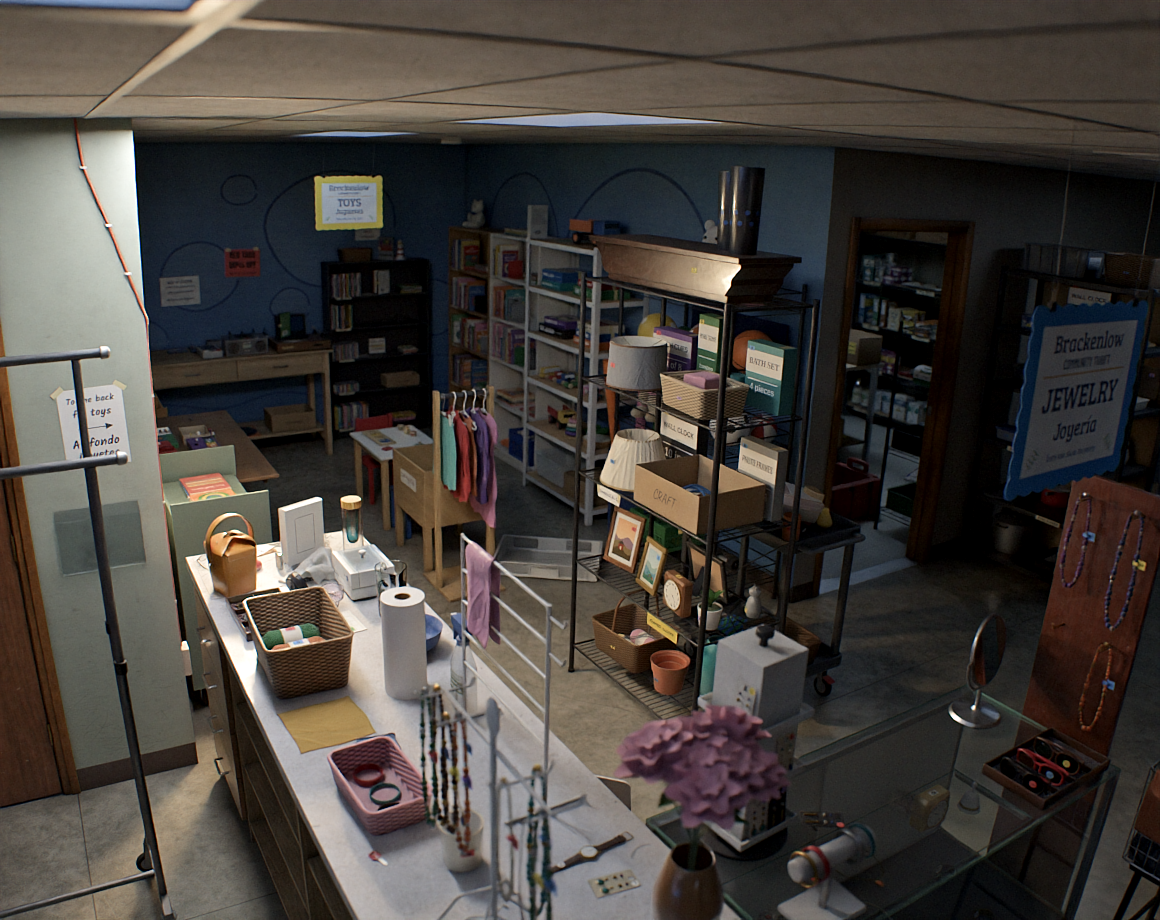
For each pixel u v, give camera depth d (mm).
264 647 2370
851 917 1733
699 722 1497
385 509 5932
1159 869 2238
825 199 4527
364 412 7901
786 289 4802
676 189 5532
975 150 3595
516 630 4772
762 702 1799
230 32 990
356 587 2983
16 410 2901
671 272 3435
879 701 4187
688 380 3459
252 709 2414
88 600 3189
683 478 3867
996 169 5102
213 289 7141
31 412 2928
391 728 2333
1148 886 2997
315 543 3303
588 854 1902
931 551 5735
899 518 6458
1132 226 6038
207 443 4952
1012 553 5562
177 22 887
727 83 1507
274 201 7197
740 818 1422
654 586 3876
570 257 6605
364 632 2810
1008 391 5727
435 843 1929
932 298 8561
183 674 3451
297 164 7207
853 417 9085
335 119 3227
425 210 7873
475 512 5428
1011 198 5241
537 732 2345
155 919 2775
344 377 7907
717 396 3340
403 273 7924
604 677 4357
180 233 6891
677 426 4017
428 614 2787
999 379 5639
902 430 6109
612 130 3867
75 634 3194
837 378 4845
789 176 4715
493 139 6033
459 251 7657
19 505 2967
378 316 7915
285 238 7326
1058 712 2345
